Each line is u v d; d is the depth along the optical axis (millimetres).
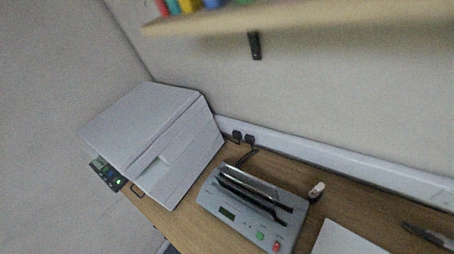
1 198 710
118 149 622
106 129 740
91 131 765
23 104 693
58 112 779
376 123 482
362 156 574
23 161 732
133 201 909
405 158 507
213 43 610
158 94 821
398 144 489
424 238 518
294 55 477
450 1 130
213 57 658
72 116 820
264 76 585
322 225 607
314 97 534
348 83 449
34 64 689
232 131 863
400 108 422
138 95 876
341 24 373
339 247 548
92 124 807
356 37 374
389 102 427
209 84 793
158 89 857
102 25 823
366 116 484
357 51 390
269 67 550
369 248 527
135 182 719
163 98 781
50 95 746
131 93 917
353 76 431
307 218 639
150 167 751
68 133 825
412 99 396
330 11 173
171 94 785
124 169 576
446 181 468
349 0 160
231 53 596
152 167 748
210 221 730
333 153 609
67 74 771
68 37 745
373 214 593
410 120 428
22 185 748
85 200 953
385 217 579
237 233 672
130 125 707
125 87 968
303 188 713
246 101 730
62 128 803
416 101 394
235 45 564
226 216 640
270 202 664
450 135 403
